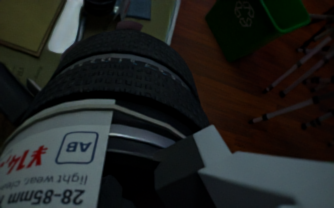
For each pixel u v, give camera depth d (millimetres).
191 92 110
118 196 61
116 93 78
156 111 81
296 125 1769
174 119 83
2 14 431
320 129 1841
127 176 65
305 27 2026
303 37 1989
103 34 124
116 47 108
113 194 59
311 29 2048
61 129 63
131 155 64
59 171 51
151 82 87
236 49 1564
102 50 106
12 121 330
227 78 1663
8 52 428
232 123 1606
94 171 51
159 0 545
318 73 1958
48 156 55
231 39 1565
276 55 1843
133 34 123
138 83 84
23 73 430
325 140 1838
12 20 435
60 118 67
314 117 1844
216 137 53
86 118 66
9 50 430
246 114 1652
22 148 61
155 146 68
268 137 1670
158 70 101
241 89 1680
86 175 50
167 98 84
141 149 66
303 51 1815
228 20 1515
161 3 545
